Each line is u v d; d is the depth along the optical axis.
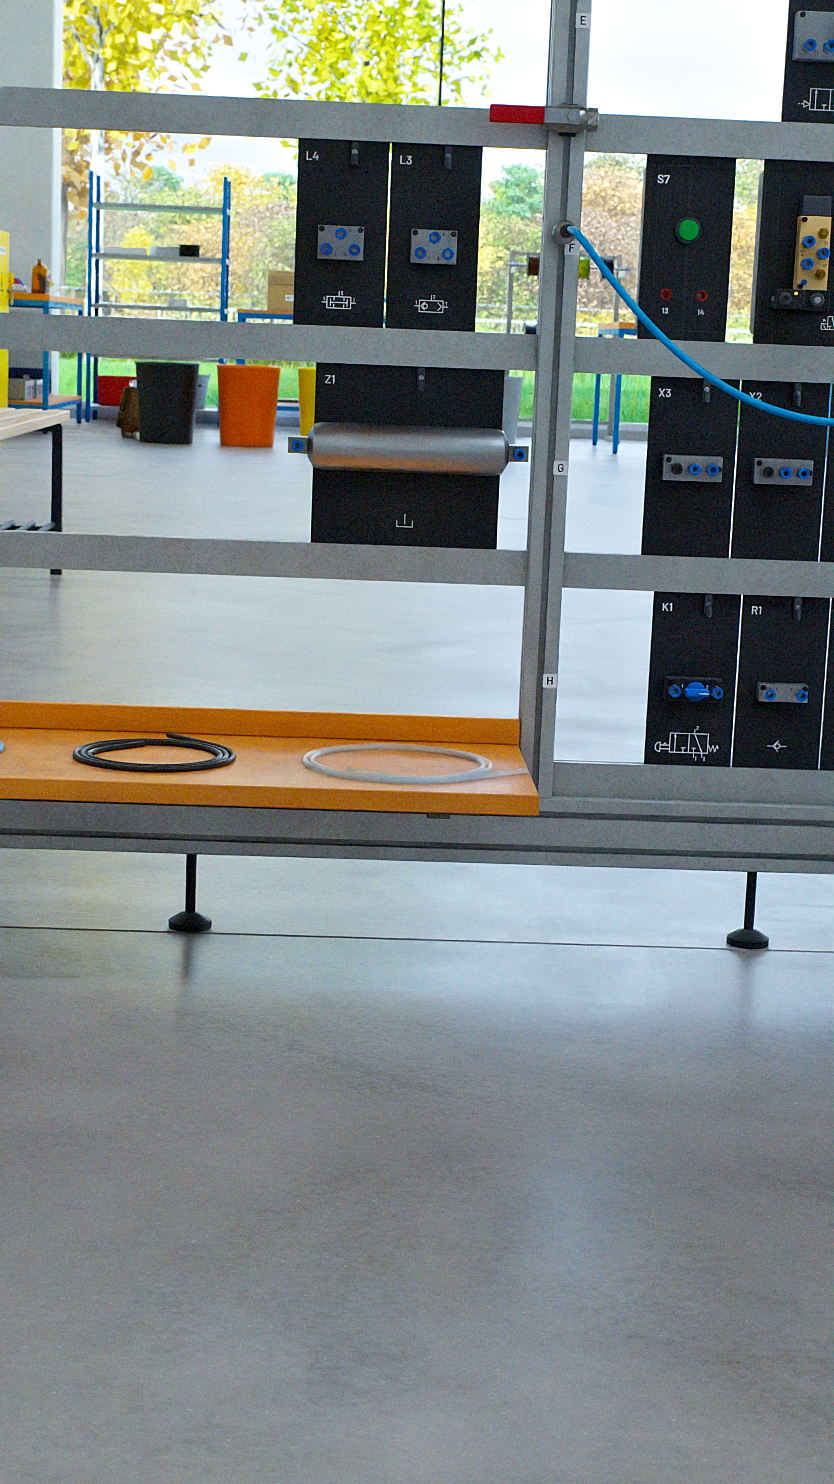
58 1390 1.465
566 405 2.515
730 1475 1.390
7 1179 1.823
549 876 2.946
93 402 17.108
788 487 2.556
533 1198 1.829
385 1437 1.421
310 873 2.908
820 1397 1.500
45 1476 1.355
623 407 25.158
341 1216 1.775
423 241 2.477
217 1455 1.389
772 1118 2.045
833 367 2.528
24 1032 2.205
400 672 4.707
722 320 2.522
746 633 2.583
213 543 2.537
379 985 2.416
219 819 2.582
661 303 2.516
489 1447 1.413
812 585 2.570
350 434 2.473
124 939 2.556
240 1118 1.988
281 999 2.350
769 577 2.566
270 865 2.943
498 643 5.229
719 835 2.606
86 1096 2.028
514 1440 1.424
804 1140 1.991
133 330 2.494
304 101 2.458
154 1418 1.433
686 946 2.626
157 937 2.570
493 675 4.719
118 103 2.451
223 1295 1.620
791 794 2.611
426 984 2.427
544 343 2.502
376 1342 1.555
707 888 2.916
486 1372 1.516
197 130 2.459
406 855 2.597
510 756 2.505
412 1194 1.827
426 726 2.569
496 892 2.848
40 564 2.535
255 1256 1.691
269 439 13.998
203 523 8.193
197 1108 2.009
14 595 5.770
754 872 2.630
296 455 13.172
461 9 38.891
